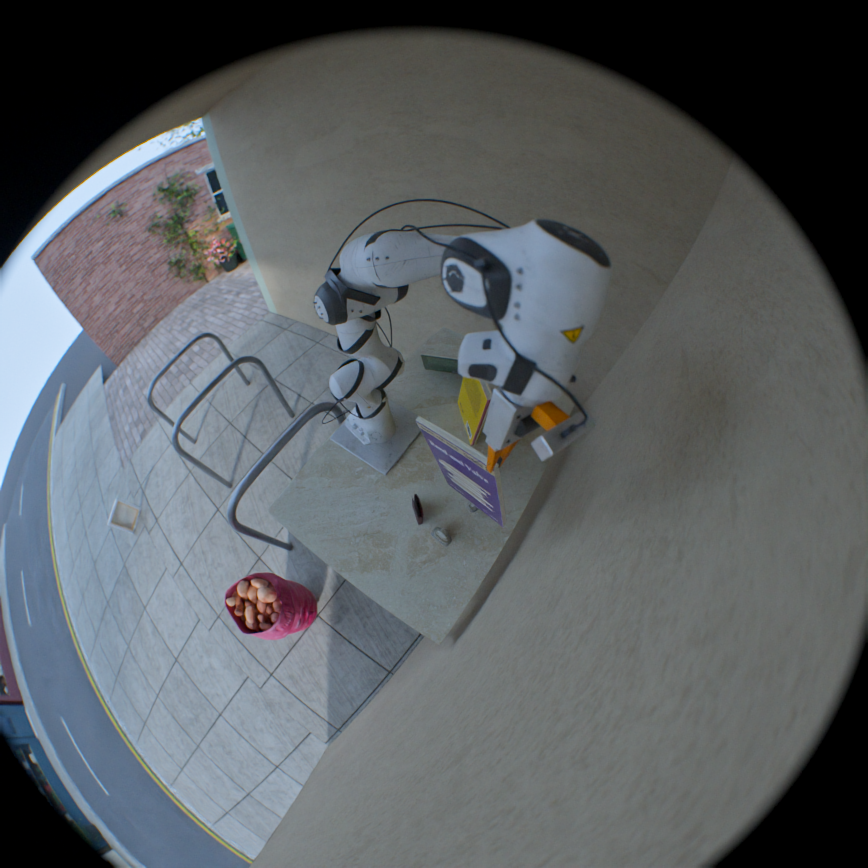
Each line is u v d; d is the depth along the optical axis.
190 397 2.293
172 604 1.608
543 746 0.207
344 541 0.987
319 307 0.449
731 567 0.127
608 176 0.307
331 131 0.467
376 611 1.667
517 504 1.032
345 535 0.994
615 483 0.499
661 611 0.196
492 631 0.659
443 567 0.958
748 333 0.133
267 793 1.107
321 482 1.061
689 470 0.255
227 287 3.195
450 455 0.615
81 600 1.477
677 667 0.132
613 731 0.145
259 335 2.562
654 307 0.673
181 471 1.996
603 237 0.577
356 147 0.583
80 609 1.435
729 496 0.160
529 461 1.092
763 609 0.071
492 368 0.256
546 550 0.695
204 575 1.705
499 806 0.164
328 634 1.612
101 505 1.881
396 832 0.213
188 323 2.891
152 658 1.423
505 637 0.558
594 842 0.052
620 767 0.104
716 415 0.216
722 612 0.115
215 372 2.395
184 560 1.735
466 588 0.933
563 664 0.303
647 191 0.256
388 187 0.826
